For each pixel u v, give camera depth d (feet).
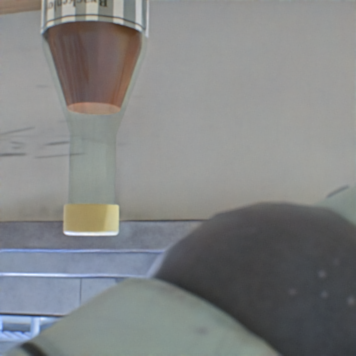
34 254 1.991
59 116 1.738
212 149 1.594
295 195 1.519
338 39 1.528
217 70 1.613
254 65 1.585
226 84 1.602
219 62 1.614
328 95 1.521
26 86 1.780
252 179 1.555
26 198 1.741
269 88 1.567
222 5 1.628
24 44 1.797
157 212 1.621
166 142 1.634
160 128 1.643
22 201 1.744
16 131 1.774
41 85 1.766
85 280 1.964
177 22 1.661
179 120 1.630
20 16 1.811
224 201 1.571
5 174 1.770
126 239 1.569
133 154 1.659
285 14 1.575
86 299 1.956
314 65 1.539
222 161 1.583
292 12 1.570
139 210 1.637
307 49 1.548
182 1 1.663
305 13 1.560
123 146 1.670
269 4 1.590
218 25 1.625
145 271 1.873
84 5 1.098
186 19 1.654
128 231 1.569
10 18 1.821
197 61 1.632
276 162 1.542
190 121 1.620
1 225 1.681
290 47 1.562
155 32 1.677
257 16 1.596
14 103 1.786
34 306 2.008
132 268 1.887
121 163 1.666
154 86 1.661
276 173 1.539
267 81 1.570
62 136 1.728
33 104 1.767
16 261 2.008
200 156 1.602
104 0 1.103
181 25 1.657
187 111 1.626
